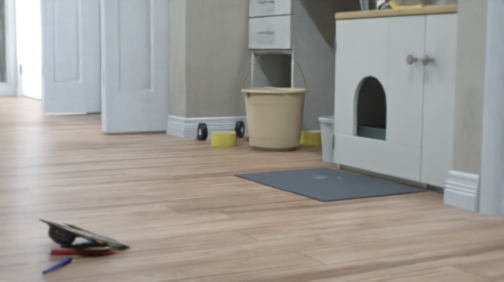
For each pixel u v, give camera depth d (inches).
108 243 68.31
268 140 132.57
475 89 83.64
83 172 108.35
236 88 158.04
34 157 123.23
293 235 71.91
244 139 151.52
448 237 71.65
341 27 110.39
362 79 106.74
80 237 70.42
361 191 94.11
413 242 69.63
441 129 93.01
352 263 62.47
